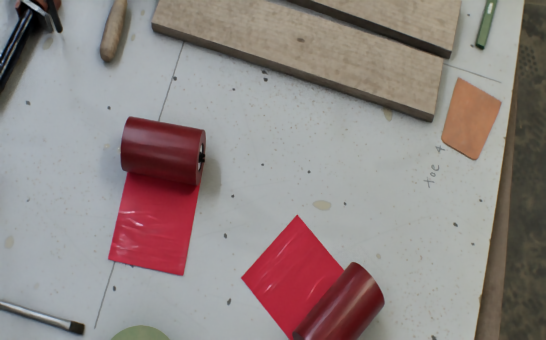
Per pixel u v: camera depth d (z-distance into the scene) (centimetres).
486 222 101.3
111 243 100.0
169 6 112.9
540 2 207.9
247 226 101.1
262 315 96.3
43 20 111.3
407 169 104.5
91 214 101.7
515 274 176.2
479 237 100.5
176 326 95.7
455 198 102.7
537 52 201.1
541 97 195.5
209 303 97.0
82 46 112.5
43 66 111.1
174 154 98.5
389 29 111.7
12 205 102.2
